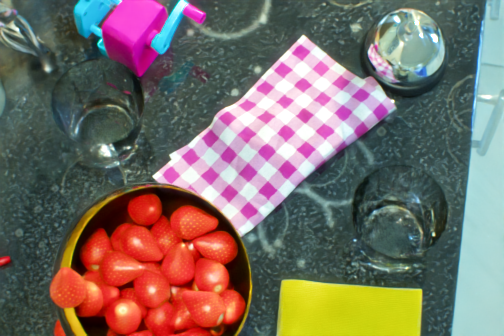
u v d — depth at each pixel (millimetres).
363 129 1349
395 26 1344
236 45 1394
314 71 1381
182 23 1403
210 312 1176
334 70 1381
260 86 1376
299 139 1337
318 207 1336
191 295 1189
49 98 1375
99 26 1402
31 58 1390
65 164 1352
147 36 1335
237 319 1207
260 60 1389
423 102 1373
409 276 1313
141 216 1214
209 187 1340
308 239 1325
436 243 1324
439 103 1373
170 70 1385
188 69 1386
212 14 1406
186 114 1369
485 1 1411
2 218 1333
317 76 1378
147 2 1332
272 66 1385
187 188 1340
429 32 1345
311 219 1332
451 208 1336
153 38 1338
